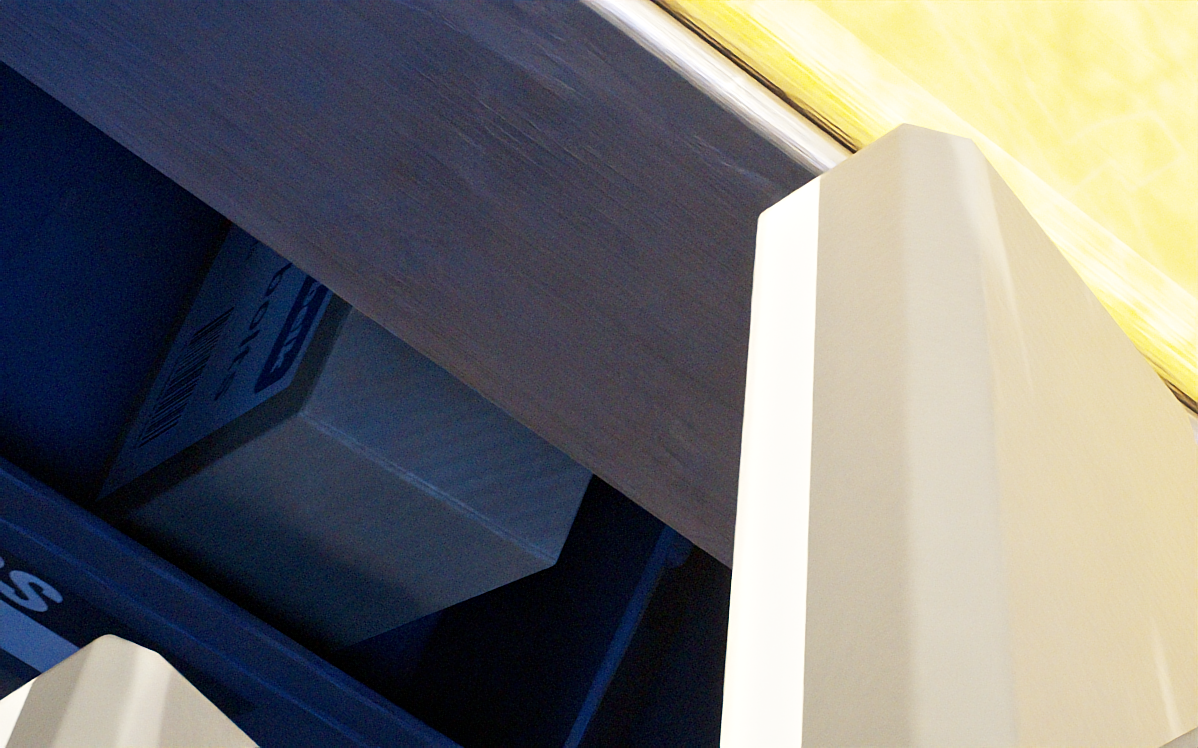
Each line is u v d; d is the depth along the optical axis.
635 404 0.166
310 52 0.149
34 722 0.130
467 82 0.144
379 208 0.159
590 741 1.138
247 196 0.165
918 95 0.139
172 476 0.780
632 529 0.809
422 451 0.708
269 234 0.168
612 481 0.175
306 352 0.722
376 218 0.160
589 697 0.765
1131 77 0.145
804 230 0.116
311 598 0.806
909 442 0.096
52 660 0.815
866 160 0.117
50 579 0.756
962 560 0.090
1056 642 0.091
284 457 0.723
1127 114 0.144
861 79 0.138
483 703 0.831
